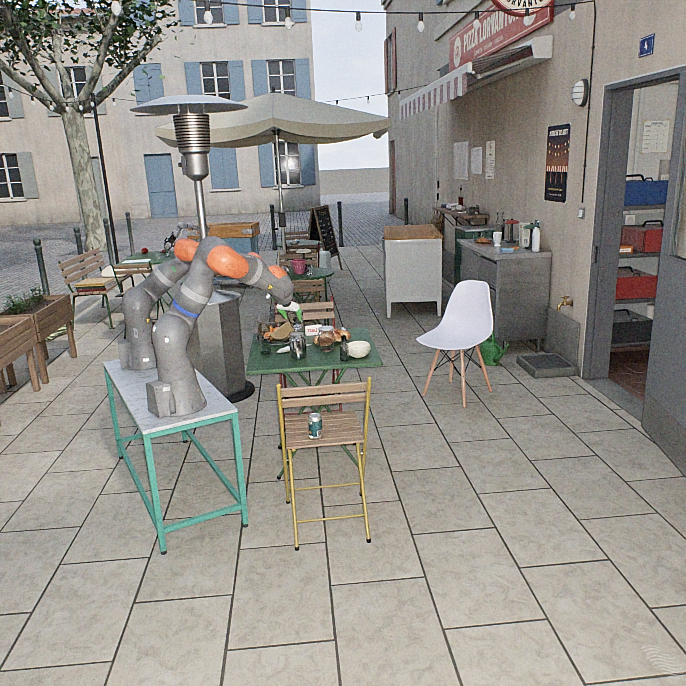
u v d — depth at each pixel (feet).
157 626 7.642
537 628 7.346
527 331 17.306
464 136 24.281
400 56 53.715
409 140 52.161
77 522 10.009
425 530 9.397
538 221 16.516
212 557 8.958
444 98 18.413
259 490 10.756
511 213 19.620
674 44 10.887
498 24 19.384
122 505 10.456
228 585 8.341
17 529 9.879
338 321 21.997
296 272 18.443
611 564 8.426
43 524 9.991
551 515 9.632
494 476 10.882
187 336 8.795
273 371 9.972
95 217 44.242
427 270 21.553
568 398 14.200
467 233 20.385
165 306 25.638
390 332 20.298
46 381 16.704
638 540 8.910
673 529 9.129
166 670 6.962
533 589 8.005
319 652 7.130
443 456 11.705
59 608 8.030
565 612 7.576
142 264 20.384
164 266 10.767
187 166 13.645
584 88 14.102
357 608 7.807
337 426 9.619
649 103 15.400
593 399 14.085
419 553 8.850
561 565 8.450
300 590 8.187
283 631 7.478
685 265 10.414
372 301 24.890
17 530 9.852
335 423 9.733
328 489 10.698
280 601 7.995
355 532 9.416
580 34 14.304
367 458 11.749
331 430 9.485
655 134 15.632
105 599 8.167
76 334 21.761
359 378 16.106
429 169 45.396
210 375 14.667
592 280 14.578
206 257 8.463
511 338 17.327
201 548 9.181
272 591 8.189
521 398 14.320
